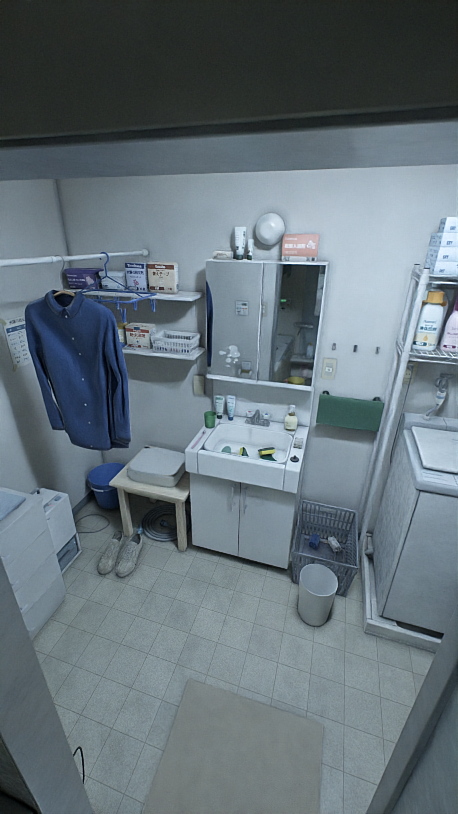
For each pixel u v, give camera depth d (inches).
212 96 6.98
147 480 87.05
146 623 73.59
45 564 69.44
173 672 65.45
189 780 52.28
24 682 30.58
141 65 7.12
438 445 64.49
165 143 7.92
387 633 70.44
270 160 9.58
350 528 90.95
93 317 57.39
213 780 52.32
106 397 63.48
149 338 81.97
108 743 56.31
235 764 53.91
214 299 73.30
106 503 102.30
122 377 60.94
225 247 74.07
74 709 60.26
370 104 6.34
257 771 53.23
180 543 89.15
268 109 6.80
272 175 66.31
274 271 67.58
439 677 14.08
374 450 80.34
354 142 7.65
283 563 82.02
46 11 7.23
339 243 67.61
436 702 14.18
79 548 88.78
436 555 61.69
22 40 7.58
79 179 77.31
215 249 74.83
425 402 74.93
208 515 82.86
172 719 59.14
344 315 72.61
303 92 6.55
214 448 84.26
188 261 77.57
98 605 77.04
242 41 6.51
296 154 8.84
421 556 62.68
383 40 5.96
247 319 72.96
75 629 72.35
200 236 74.66
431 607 66.63
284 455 82.24
